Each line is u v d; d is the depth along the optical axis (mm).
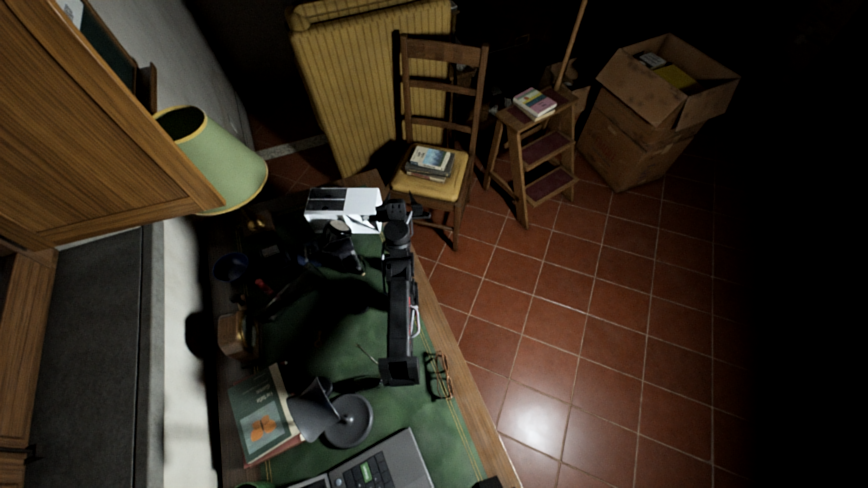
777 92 2744
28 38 466
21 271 729
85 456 647
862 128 2518
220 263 1118
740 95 2737
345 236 1113
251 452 824
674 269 1966
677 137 1954
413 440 857
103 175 659
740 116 2612
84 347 755
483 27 3389
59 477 630
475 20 3463
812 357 1701
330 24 1467
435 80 1836
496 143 1939
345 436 875
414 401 918
